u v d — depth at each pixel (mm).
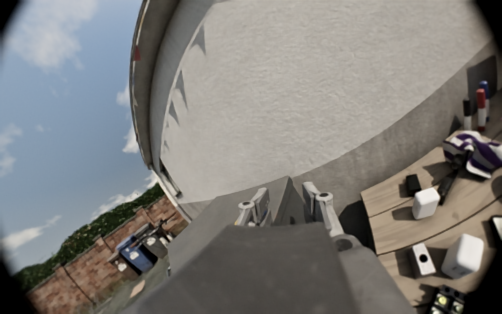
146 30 309
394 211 84
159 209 2565
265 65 281
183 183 1135
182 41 386
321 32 154
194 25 311
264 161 421
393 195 110
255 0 168
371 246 170
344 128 234
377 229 96
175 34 387
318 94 243
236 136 445
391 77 94
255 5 181
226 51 315
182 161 865
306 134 304
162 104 734
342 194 292
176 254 185
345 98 204
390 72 90
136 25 251
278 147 370
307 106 272
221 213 319
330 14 108
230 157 510
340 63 172
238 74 336
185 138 680
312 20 145
